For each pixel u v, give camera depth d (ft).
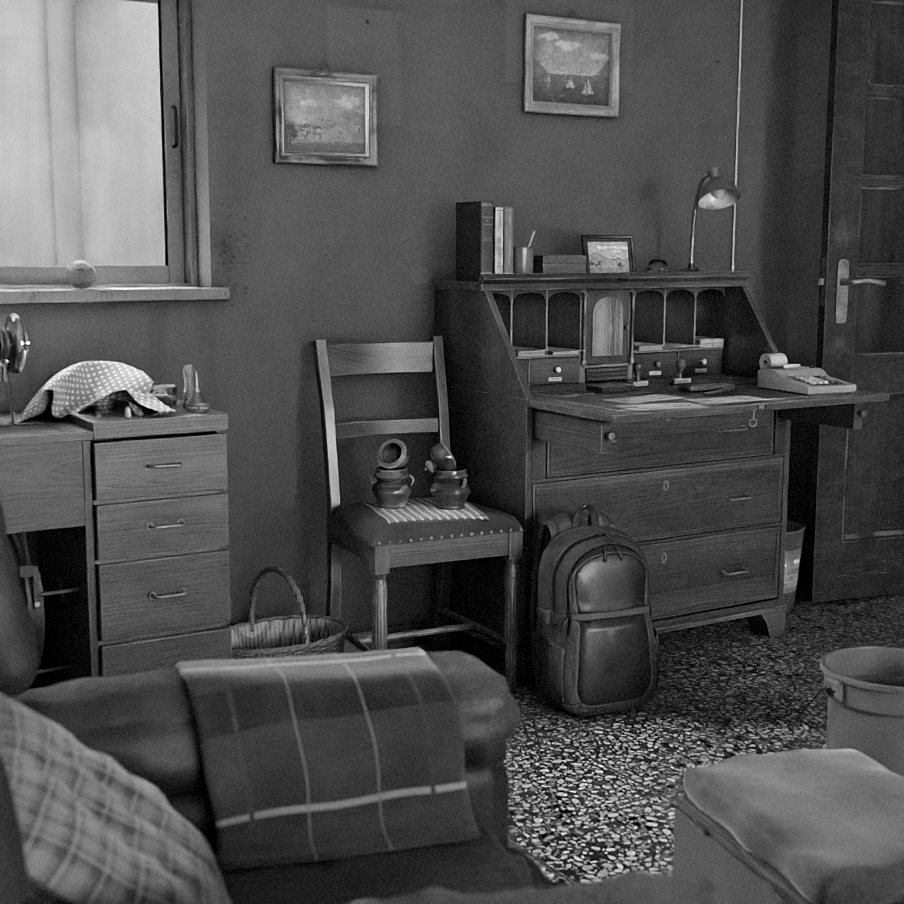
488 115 12.585
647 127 13.570
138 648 9.731
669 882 3.783
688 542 12.520
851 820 6.197
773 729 10.688
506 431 11.652
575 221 13.262
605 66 13.186
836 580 14.469
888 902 5.760
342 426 11.840
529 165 12.896
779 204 14.641
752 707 11.197
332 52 11.685
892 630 13.459
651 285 12.768
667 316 13.718
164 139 11.493
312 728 5.311
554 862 8.370
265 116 11.444
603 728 10.701
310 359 11.966
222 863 5.114
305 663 5.615
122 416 9.644
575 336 12.737
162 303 11.192
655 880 3.785
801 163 14.730
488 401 11.858
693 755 10.137
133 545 9.608
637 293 12.964
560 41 12.874
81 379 10.119
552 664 10.853
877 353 14.279
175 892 4.121
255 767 5.247
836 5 13.478
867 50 13.647
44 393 9.706
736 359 13.478
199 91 11.276
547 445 11.531
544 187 13.019
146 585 9.699
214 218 11.329
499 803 5.689
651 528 12.262
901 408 14.499
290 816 5.297
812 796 6.409
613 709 10.996
